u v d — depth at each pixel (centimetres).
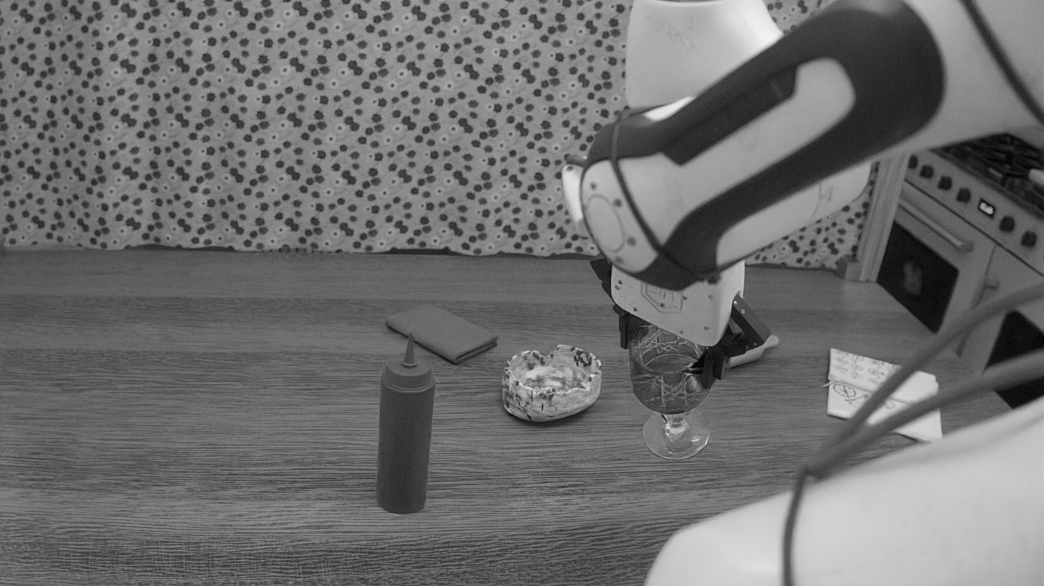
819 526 29.7
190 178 135.3
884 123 29.3
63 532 77.6
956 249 204.9
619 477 98.7
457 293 136.6
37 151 128.8
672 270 44.1
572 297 140.0
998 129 29.2
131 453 90.9
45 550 74.8
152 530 80.6
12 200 131.1
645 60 50.7
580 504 93.6
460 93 138.4
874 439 30.2
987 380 25.4
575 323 132.0
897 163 151.1
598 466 100.2
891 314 150.0
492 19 131.8
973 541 24.4
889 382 32.2
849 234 162.5
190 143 132.5
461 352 117.5
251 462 92.9
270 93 130.9
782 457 105.5
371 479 93.3
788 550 29.2
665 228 42.3
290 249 189.2
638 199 42.6
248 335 117.5
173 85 127.6
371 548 83.5
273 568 78.9
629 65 52.8
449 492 92.9
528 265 149.4
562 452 102.0
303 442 97.6
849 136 30.7
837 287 158.0
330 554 81.9
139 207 137.1
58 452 88.6
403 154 141.1
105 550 76.7
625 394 115.2
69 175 131.3
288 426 99.9
